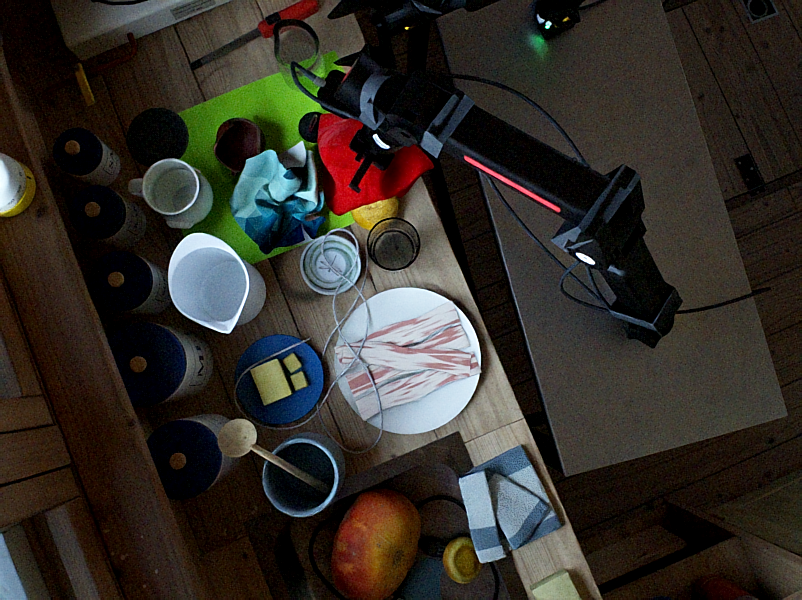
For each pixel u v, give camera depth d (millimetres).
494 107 1216
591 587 1161
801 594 1187
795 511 1709
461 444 1176
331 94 953
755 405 1178
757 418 1176
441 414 1167
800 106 2128
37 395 895
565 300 1191
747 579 1571
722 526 1667
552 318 1188
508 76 1221
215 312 1187
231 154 1200
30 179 913
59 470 871
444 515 1312
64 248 925
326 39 1232
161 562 893
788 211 2103
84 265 1172
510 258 1196
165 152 1210
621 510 2034
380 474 1172
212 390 1184
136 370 1006
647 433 1174
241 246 1202
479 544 1150
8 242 924
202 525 1167
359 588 1144
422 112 824
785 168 2113
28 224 926
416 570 1299
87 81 1158
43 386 911
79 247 1183
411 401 1179
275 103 1221
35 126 1202
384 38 1102
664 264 1196
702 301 1191
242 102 1221
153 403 1020
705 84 2132
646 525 1982
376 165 1023
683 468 2044
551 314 1189
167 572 892
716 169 2112
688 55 2139
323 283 1188
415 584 1297
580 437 1173
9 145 934
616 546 1942
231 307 1188
